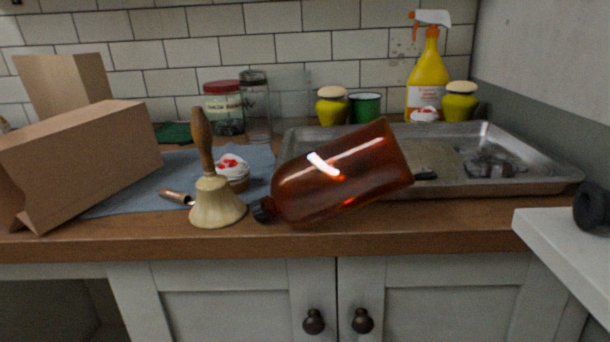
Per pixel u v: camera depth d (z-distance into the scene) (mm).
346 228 455
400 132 768
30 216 454
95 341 1253
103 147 548
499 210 477
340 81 944
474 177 569
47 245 464
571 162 555
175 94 968
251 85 737
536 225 300
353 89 951
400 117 948
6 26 905
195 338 571
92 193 535
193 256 465
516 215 326
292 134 749
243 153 737
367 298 515
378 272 495
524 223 313
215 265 497
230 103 815
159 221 493
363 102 818
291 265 493
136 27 898
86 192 527
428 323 545
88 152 524
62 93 750
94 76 768
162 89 963
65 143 493
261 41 905
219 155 731
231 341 572
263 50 914
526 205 486
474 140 736
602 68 489
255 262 493
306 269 495
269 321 551
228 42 908
